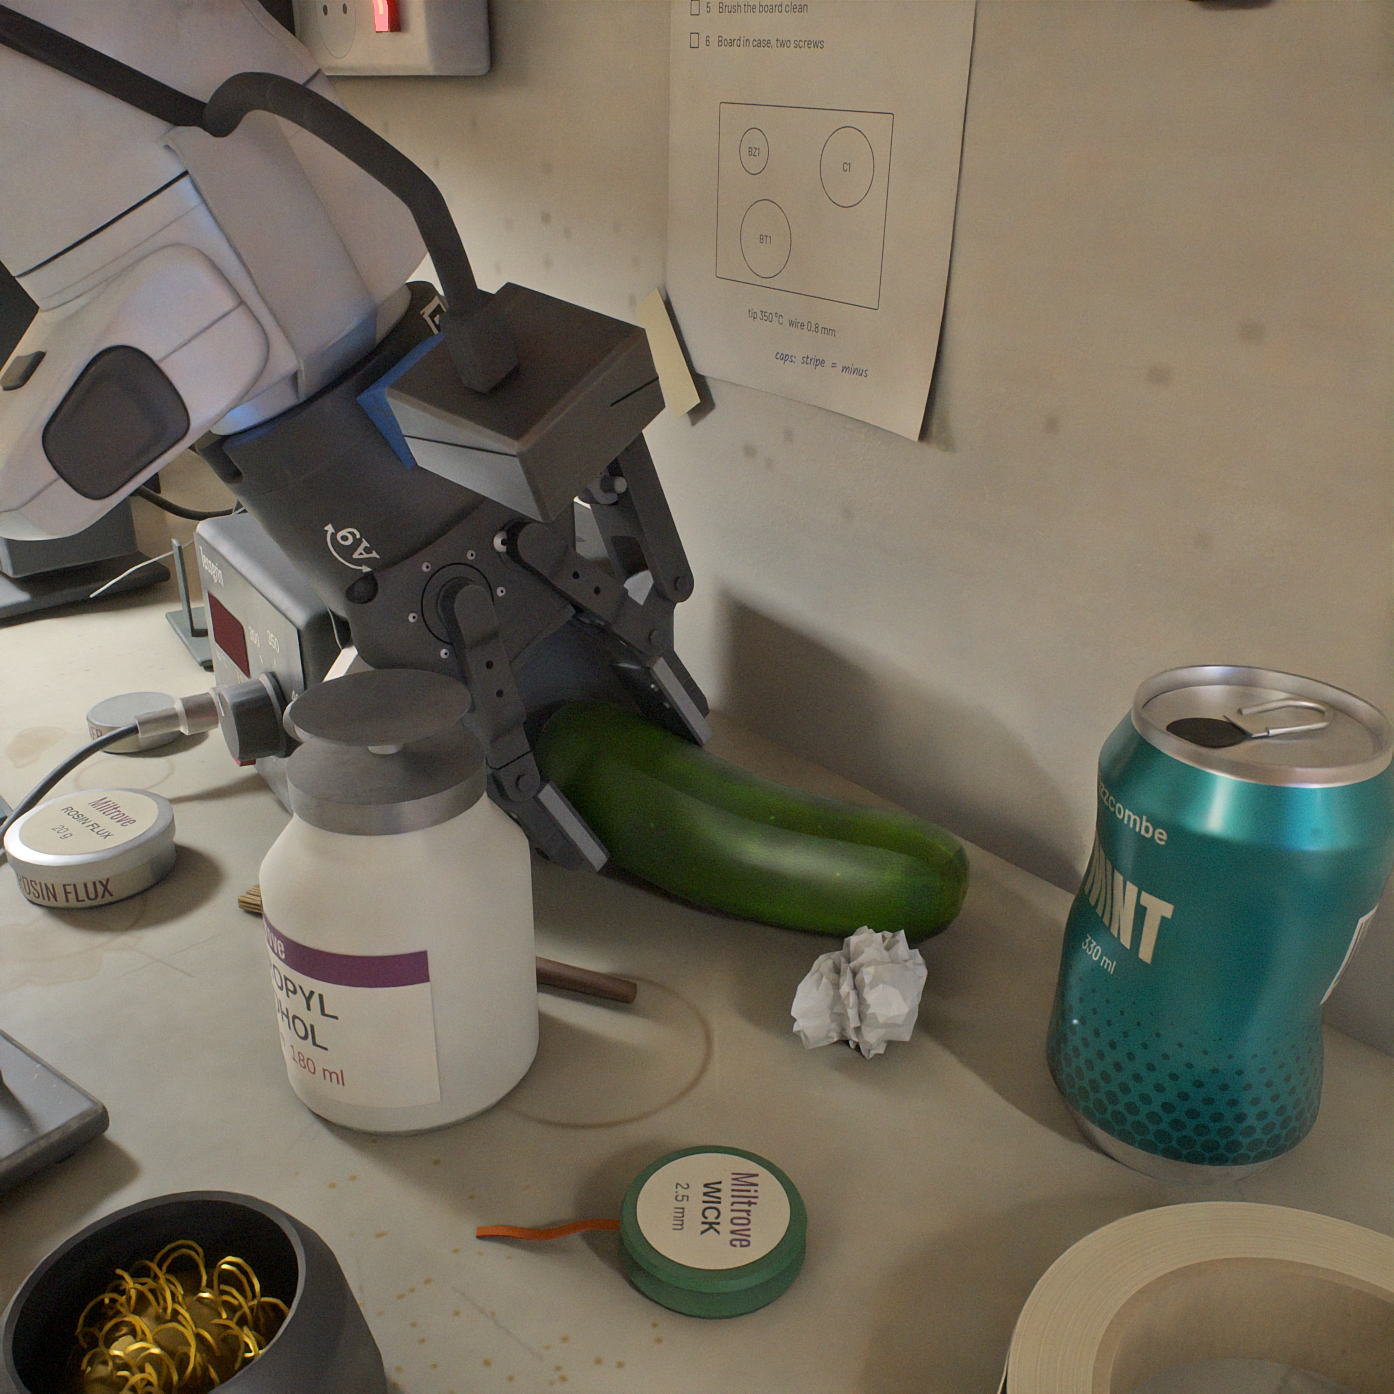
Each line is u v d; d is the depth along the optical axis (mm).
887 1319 287
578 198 589
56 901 424
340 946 310
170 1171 324
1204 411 387
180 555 603
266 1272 276
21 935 413
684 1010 382
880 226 461
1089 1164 329
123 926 418
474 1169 326
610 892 438
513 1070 344
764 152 494
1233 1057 298
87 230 289
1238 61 354
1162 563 411
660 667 427
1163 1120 310
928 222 445
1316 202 348
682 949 409
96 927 417
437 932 312
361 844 310
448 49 592
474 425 275
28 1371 252
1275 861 279
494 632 377
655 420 587
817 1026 356
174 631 642
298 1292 238
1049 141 404
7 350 608
